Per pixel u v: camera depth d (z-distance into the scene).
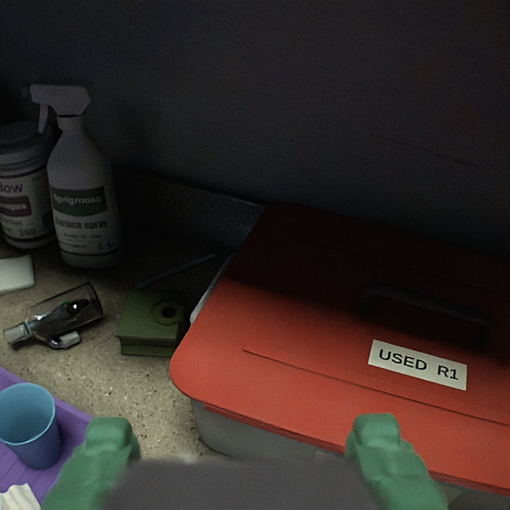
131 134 0.656
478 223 0.555
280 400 0.368
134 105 0.625
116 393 0.496
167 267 0.661
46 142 0.600
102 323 0.572
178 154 0.649
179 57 0.561
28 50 0.624
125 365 0.526
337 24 0.476
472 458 0.332
